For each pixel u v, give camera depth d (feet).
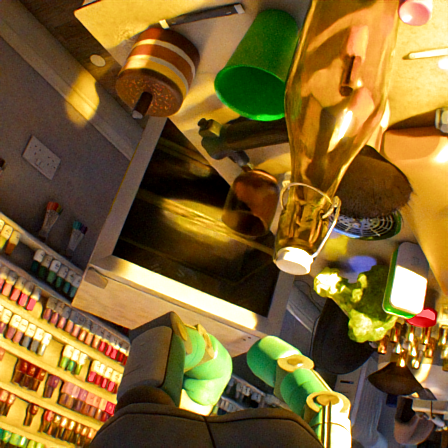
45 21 6.397
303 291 11.237
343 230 3.320
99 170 7.268
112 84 7.147
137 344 0.665
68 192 6.852
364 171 1.969
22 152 6.316
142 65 2.207
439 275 3.036
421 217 2.586
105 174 7.350
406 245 3.220
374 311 3.344
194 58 2.341
